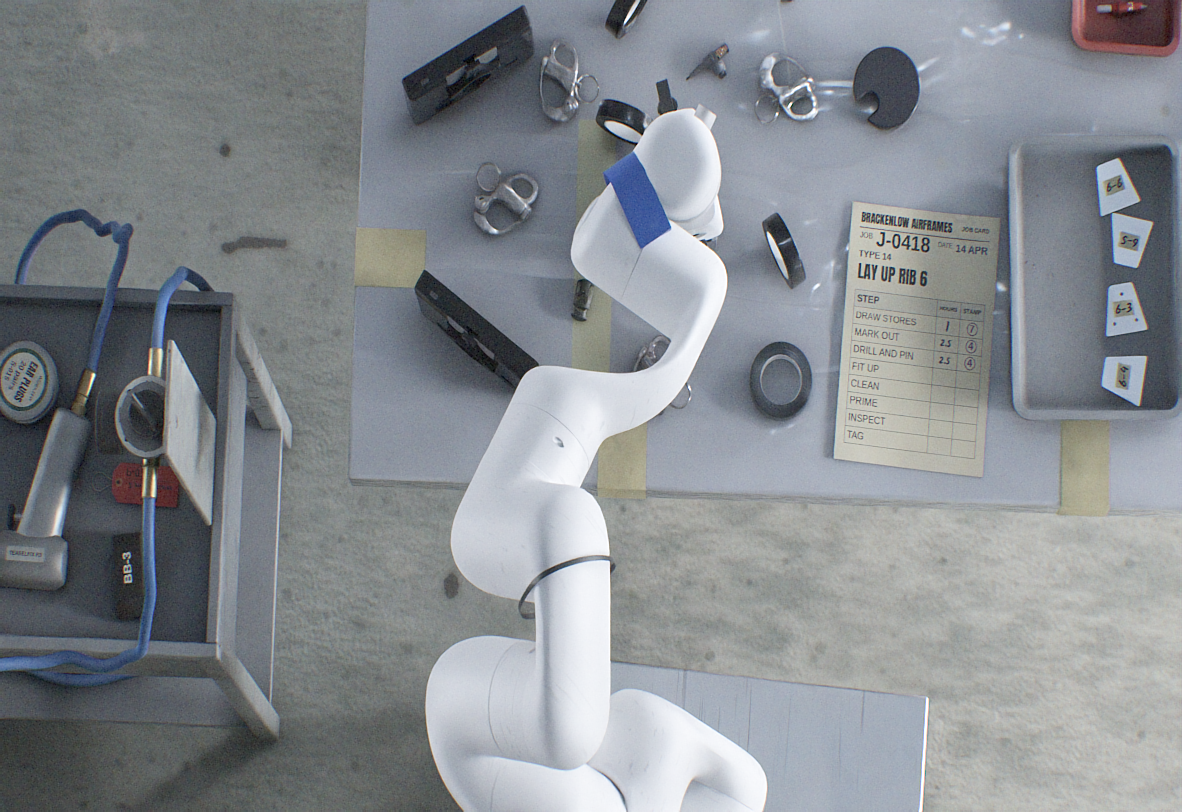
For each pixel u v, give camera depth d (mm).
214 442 3627
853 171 3486
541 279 3478
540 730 2978
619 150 3496
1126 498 3426
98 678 4065
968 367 3450
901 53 3479
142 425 3383
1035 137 3457
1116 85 3492
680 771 3164
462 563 3040
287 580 4199
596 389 3073
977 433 3439
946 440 3439
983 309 3457
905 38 3506
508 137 3502
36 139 4294
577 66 3502
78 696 4083
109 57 4308
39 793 4167
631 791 3140
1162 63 3494
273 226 4268
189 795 4162
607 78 3508
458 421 3458
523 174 3486
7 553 3596
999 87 3495
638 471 3444
